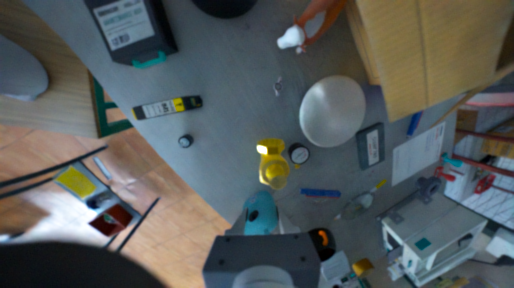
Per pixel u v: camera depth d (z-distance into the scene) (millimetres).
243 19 203
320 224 405
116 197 913
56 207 1104
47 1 154
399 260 445
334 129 274
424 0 92
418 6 95
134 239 1383
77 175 807
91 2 132
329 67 248
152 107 176
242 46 216
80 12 162
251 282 106
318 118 260
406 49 112
